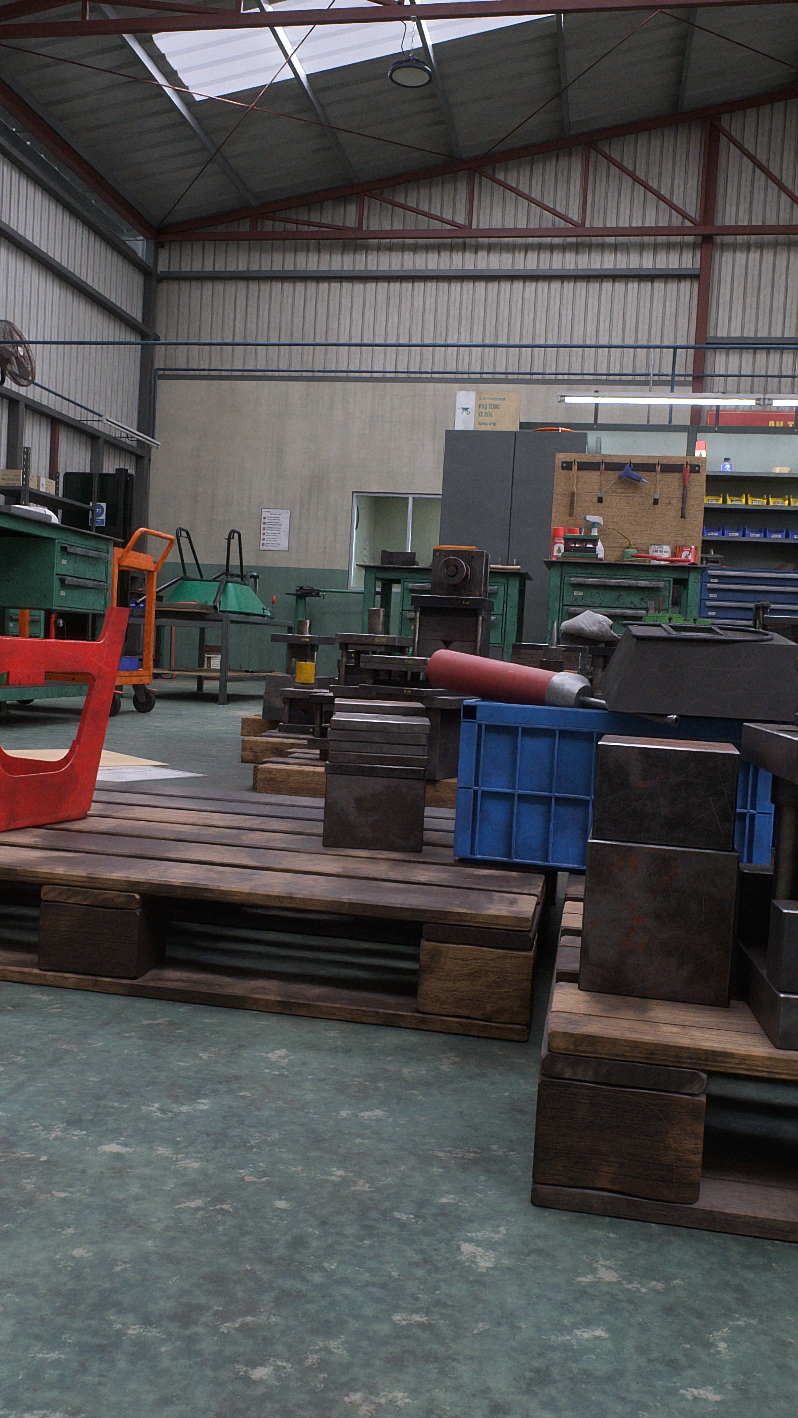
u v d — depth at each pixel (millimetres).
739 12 9199
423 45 8904
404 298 11334
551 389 11001
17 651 1443
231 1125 936
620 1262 756
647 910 902
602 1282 731
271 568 11581
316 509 11472
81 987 1265
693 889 893
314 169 10934
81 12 7632
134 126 9707
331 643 4033
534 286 11094
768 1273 753
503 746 1430
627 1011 869
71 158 9715
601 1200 817
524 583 5551
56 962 1269
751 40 9652
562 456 5608
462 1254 755
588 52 9497
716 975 892
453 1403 605
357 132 10326
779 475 6856
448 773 2371
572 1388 623
